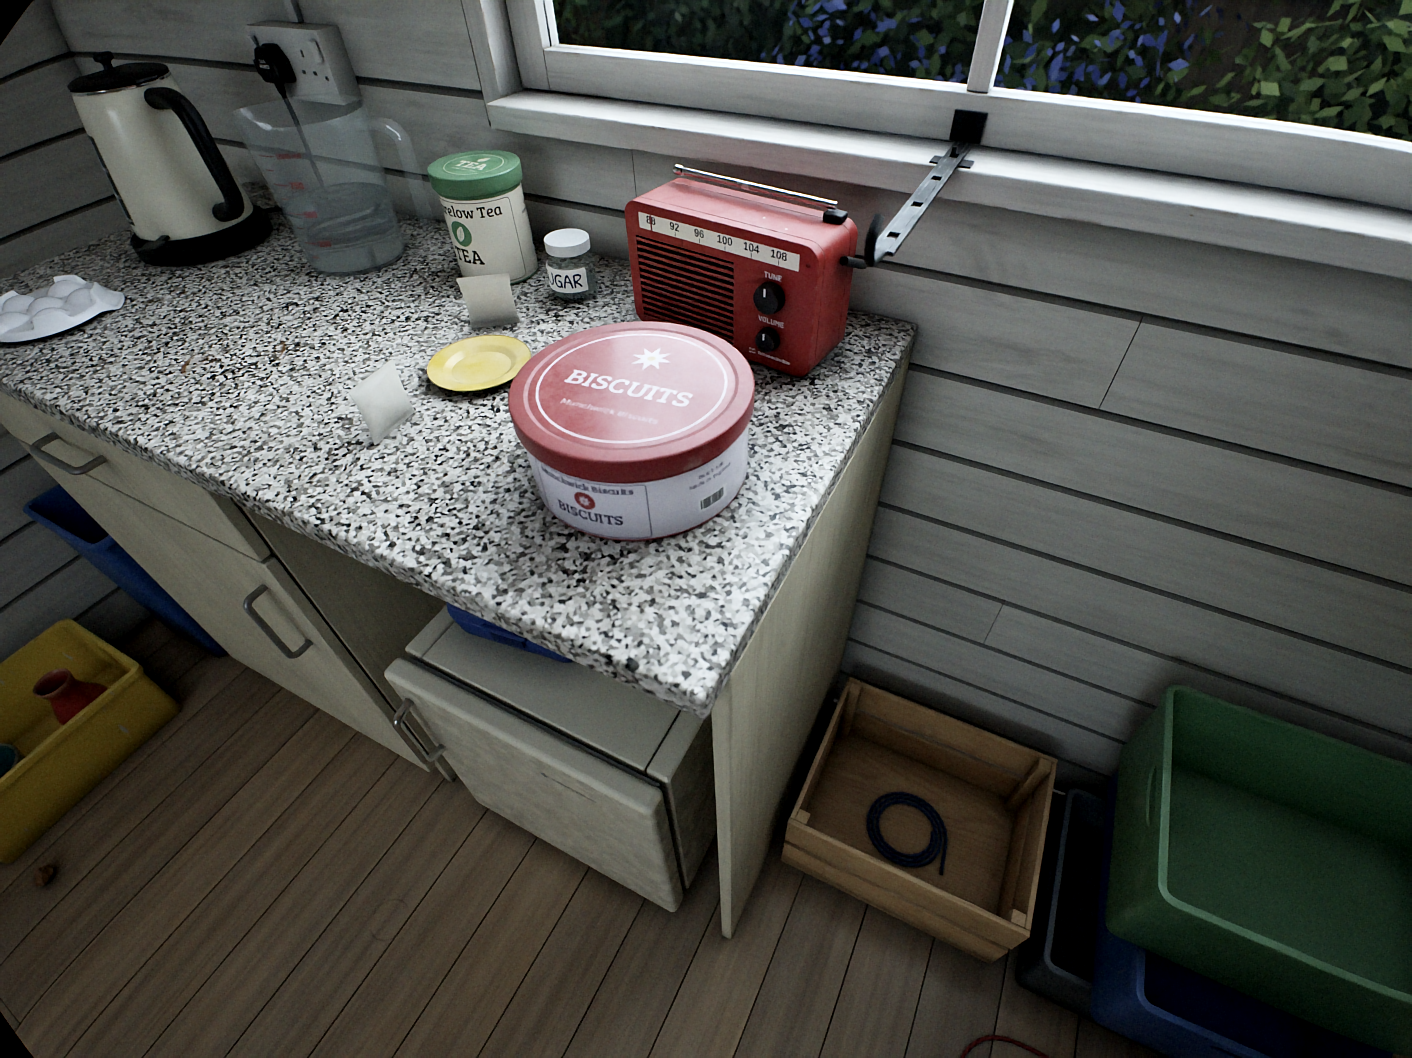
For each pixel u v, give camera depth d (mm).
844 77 679
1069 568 912
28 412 827
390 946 1110
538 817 1080
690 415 505
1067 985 963
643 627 478
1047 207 610
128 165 827
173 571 1075
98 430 661
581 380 539
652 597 497
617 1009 1047
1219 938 706
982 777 1251
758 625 515
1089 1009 992
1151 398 711
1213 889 849
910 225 515
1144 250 623
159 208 862
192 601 1180
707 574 512
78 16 1061
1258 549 769
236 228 927
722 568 516
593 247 913
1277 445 683
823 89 689
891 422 831
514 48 815
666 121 737
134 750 1350
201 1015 1040
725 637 471
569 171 848
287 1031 1027
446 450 619
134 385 703
